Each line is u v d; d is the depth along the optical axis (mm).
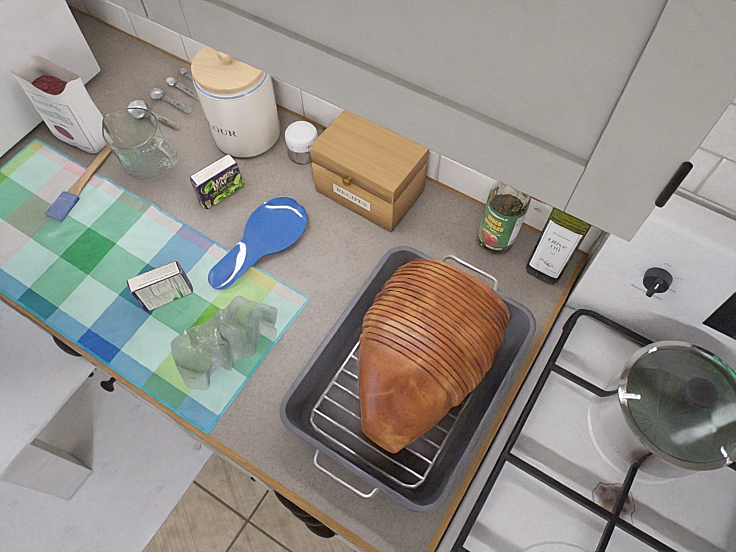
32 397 1092
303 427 884
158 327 973
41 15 1067
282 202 1069
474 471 859
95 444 1774
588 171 438
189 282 984
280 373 935
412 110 495
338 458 808
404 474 857
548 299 992
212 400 914
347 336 943
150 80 1248
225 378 931
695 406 740
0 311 1177
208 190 1050
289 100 1172
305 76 539
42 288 1011
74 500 1698
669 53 334
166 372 936
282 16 504
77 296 1002
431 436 883
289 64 538
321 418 898
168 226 1069
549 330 967
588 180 445
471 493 863
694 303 840
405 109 499
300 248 1045
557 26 369
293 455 874
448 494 784
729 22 303
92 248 1048
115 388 1858
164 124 1188
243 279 1015
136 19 1251
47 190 1111
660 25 325
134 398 1842
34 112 1152
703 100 345
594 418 912
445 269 832
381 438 781
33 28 1066
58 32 1114
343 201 1072
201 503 1704
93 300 999
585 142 429
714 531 834
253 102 1025
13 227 1072
